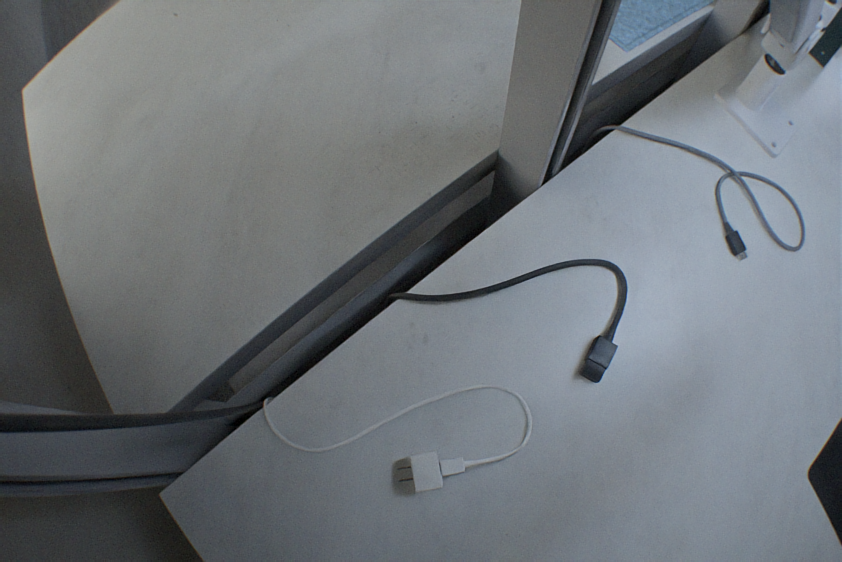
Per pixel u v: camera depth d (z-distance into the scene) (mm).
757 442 483
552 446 495
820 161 591
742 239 554
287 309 543
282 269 555
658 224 561
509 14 662
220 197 585
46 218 593
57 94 674
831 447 470
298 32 663
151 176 600
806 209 566
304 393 516
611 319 531
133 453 405
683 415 498
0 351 600
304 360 771
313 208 575
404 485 488
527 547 465
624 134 597
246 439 503
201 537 469
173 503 480
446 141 596
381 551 468
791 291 533
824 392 493
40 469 251
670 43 710
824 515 444
